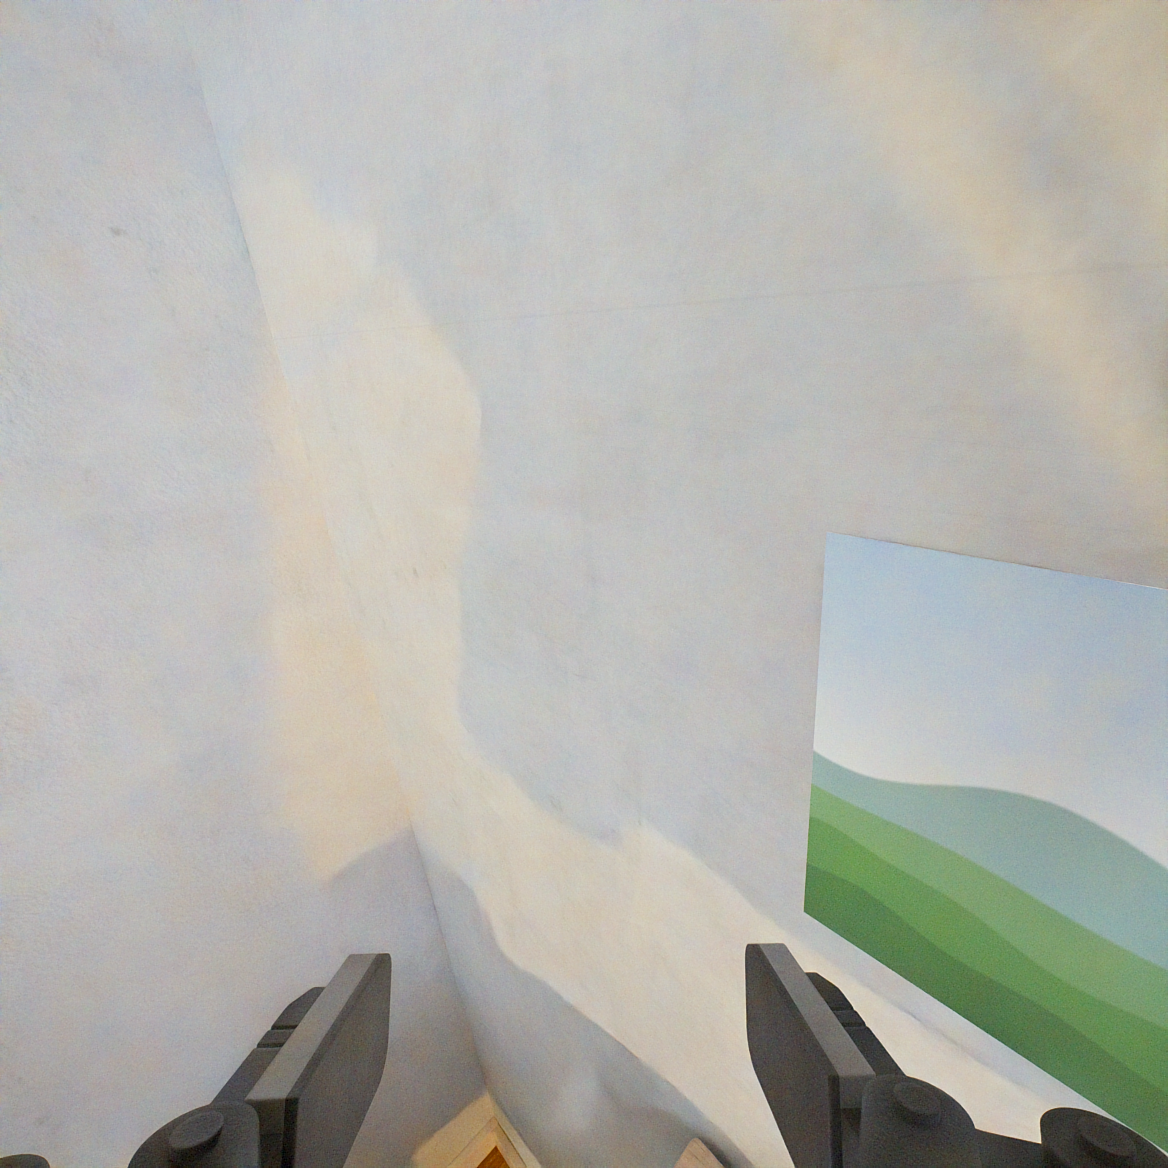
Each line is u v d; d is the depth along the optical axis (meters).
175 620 0.417
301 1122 0.073
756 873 0.226
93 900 0.429
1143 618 0.111
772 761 0.199
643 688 0.238
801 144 0.127
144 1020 0.479
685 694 0.220
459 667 0.373
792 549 0.164
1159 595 0.109
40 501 0.351
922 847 0.165
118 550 0.384
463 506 0.295
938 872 0.164
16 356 0.328
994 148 0.105
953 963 0.171
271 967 0.550
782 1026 0.092
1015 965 0.157
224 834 0.484
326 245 0.305
